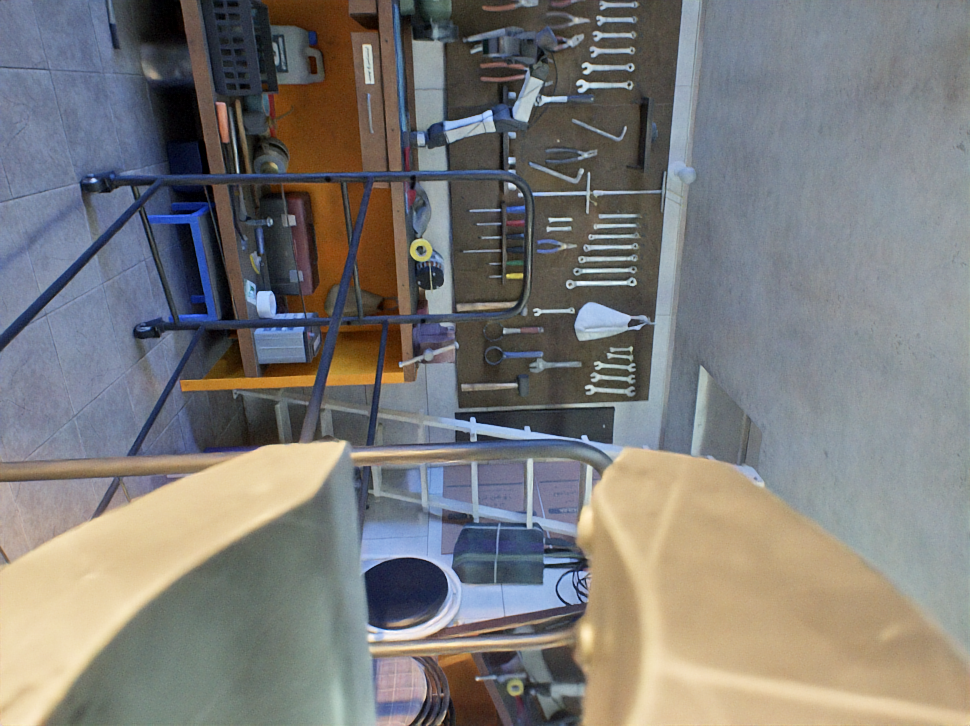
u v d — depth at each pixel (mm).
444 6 2469
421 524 2952
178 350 2484
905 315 1569
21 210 1617
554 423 3325
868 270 1701
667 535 66
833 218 1847
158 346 2320
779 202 2145
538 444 976
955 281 1411
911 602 56
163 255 2388
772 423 2244
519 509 3033
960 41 1380
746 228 2390
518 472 3325
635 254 3011
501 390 3220
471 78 2693
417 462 970
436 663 2066
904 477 1593
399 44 2308
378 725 1825
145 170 2274
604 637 72
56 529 1709
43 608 53
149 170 2304
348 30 2621
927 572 1529
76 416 1813
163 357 2357
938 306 1463
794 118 2037
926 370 1506
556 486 3204
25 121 1647
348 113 2733
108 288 2002
